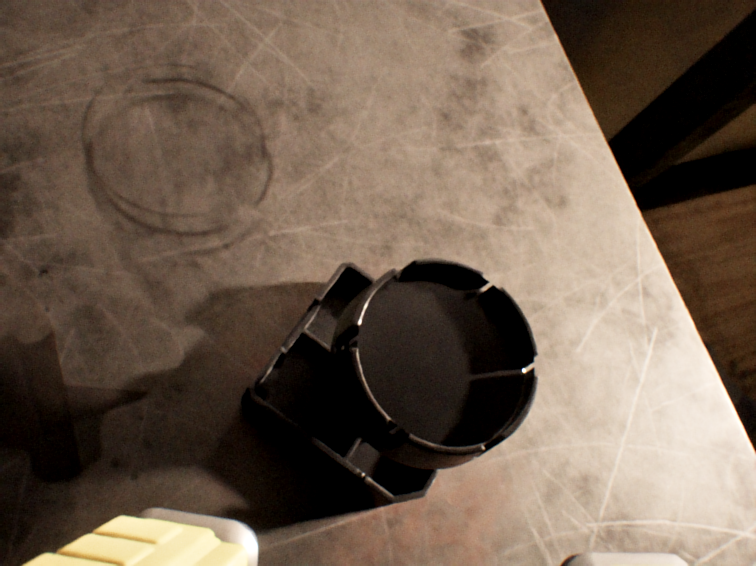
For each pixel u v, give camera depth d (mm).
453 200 376
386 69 394
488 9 431
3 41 338
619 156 919
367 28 401
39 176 320
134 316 309
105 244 318
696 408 372
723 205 1414
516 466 334
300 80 376
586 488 340
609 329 374
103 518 280
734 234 1395
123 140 337
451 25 418
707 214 1394
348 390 245
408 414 247
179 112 350
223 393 309
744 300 1344
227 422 305
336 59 387
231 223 337
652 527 342
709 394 377
